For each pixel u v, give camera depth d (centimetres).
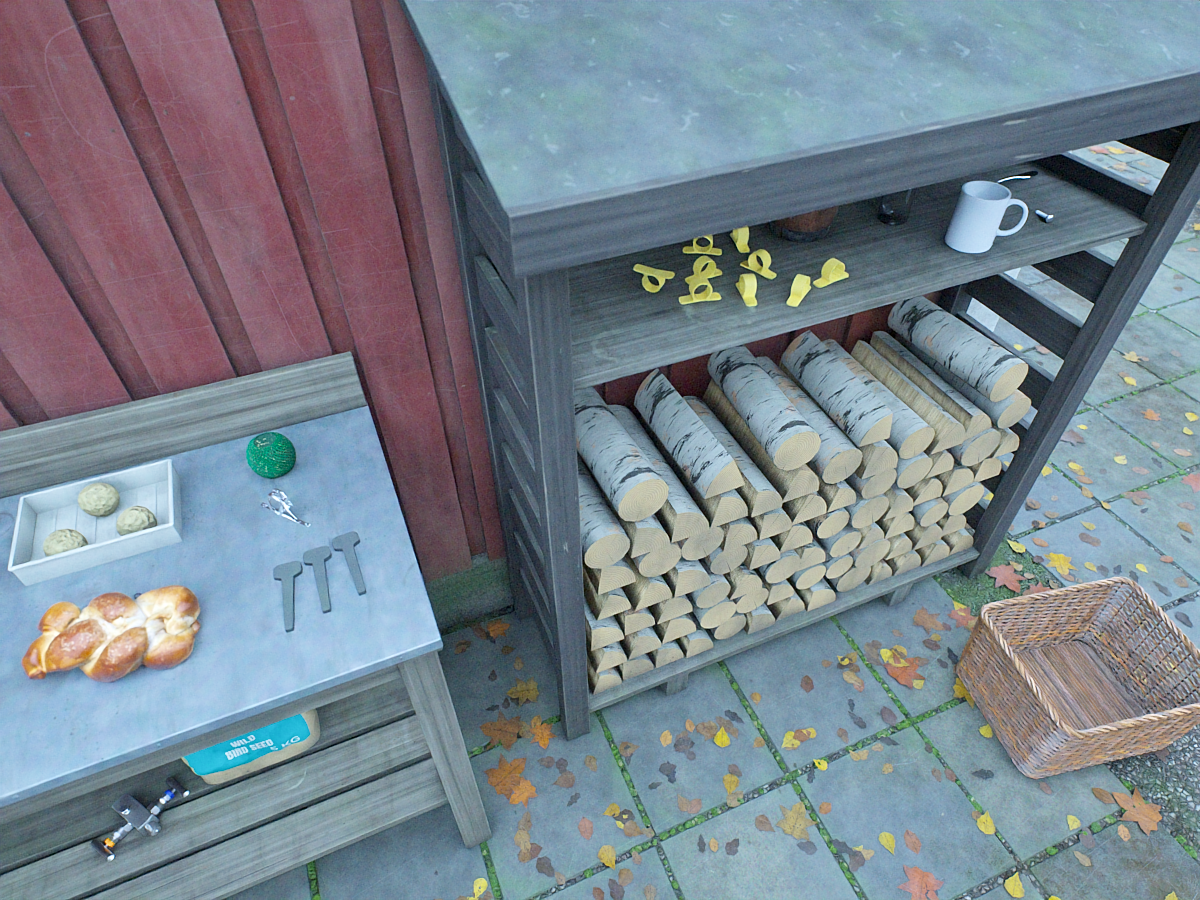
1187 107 109.1
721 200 87.3
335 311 138.4
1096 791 178.1
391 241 132.1
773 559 175.1
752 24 101.7
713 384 181.5
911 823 173.1
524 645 206.3
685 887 163.9
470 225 127.8
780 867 166.7
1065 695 194.4
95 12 99.2
